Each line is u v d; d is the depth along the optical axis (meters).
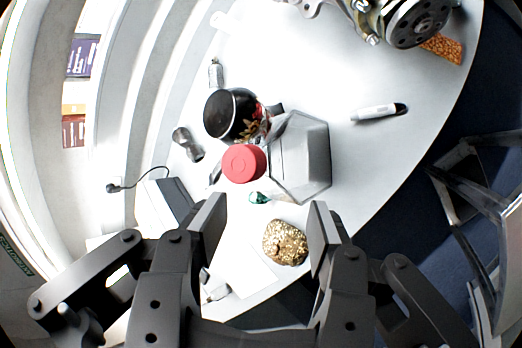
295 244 0.353
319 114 0.326
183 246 0.056
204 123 0.285
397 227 0.966
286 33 0.335
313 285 1.366
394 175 0.260
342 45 0.275
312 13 0.193
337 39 0.278
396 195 0.963
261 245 0.444
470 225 0.635
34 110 0.202
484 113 0.517
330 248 0.064
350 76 0.280
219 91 0.259
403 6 0.096
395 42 0.157
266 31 0.363
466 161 0.534
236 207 0.479
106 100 0.348
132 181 0.639
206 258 0.071
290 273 0.403
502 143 0.249
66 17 0.136
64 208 0.426
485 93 0.477
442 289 0.717
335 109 0.307
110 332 0.491
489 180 0.540
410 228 0.912
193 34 0.419
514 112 0.315
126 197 0.660
